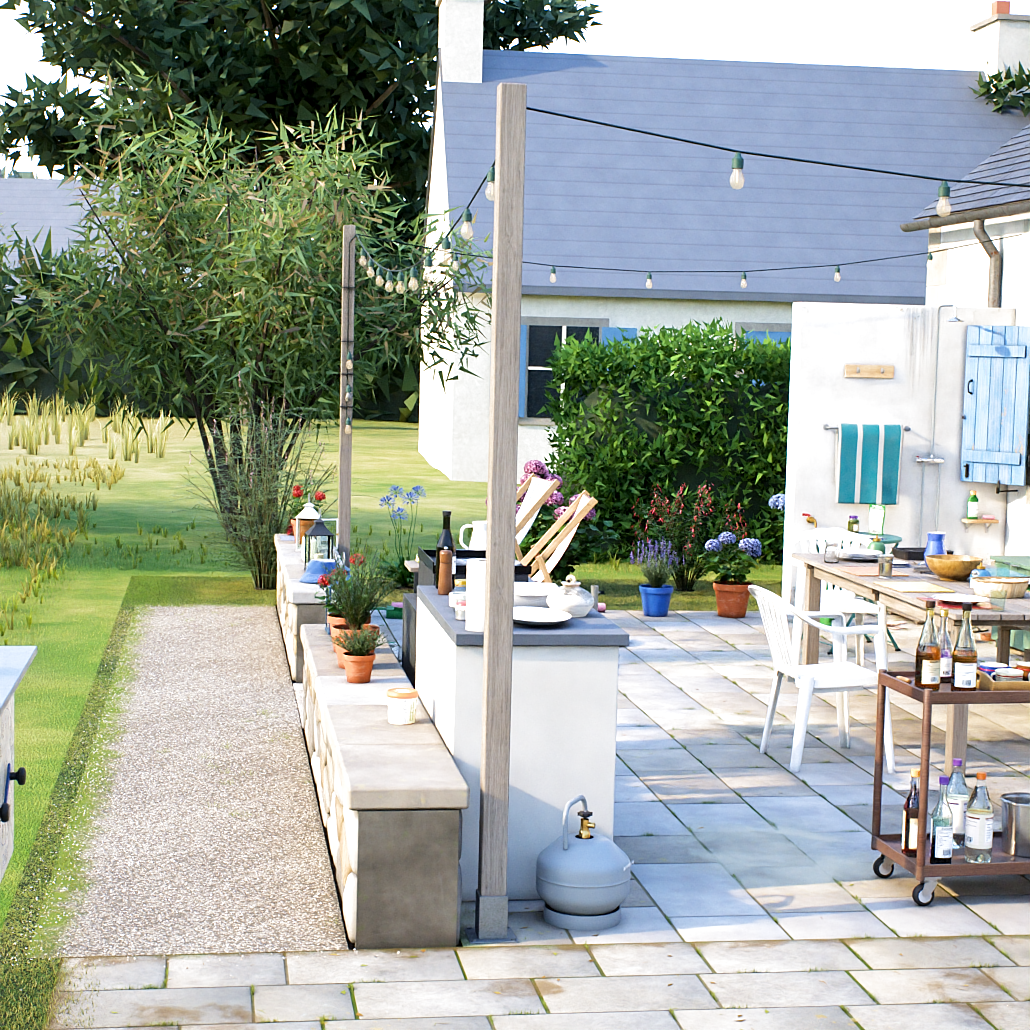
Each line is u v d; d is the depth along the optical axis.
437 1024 5.234
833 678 8.540
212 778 8.078
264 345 16.753
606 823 6.438
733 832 7.400
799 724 8.496
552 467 17.468
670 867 6.877
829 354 13.679
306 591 10.356
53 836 7.091
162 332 16.988
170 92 17.409
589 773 6.413
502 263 5.797
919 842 6.430
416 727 6.744
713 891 6.587
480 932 5.970
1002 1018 5.404
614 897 6.105
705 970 5.747
